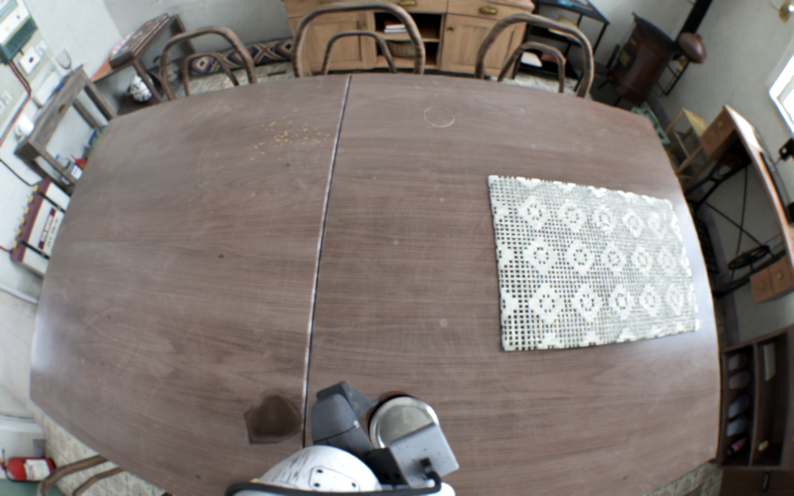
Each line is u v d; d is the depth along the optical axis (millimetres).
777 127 558
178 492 334
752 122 758
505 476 357
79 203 556
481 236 494
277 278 473
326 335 440
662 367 396
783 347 564
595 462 350
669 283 449
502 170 543
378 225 504
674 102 1457
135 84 1425
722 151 884
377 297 460
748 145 651
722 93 949
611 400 386
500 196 516
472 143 567
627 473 333
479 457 370
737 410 742
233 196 532
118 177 575
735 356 856
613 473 337
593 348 420
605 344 421
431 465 159
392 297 460
